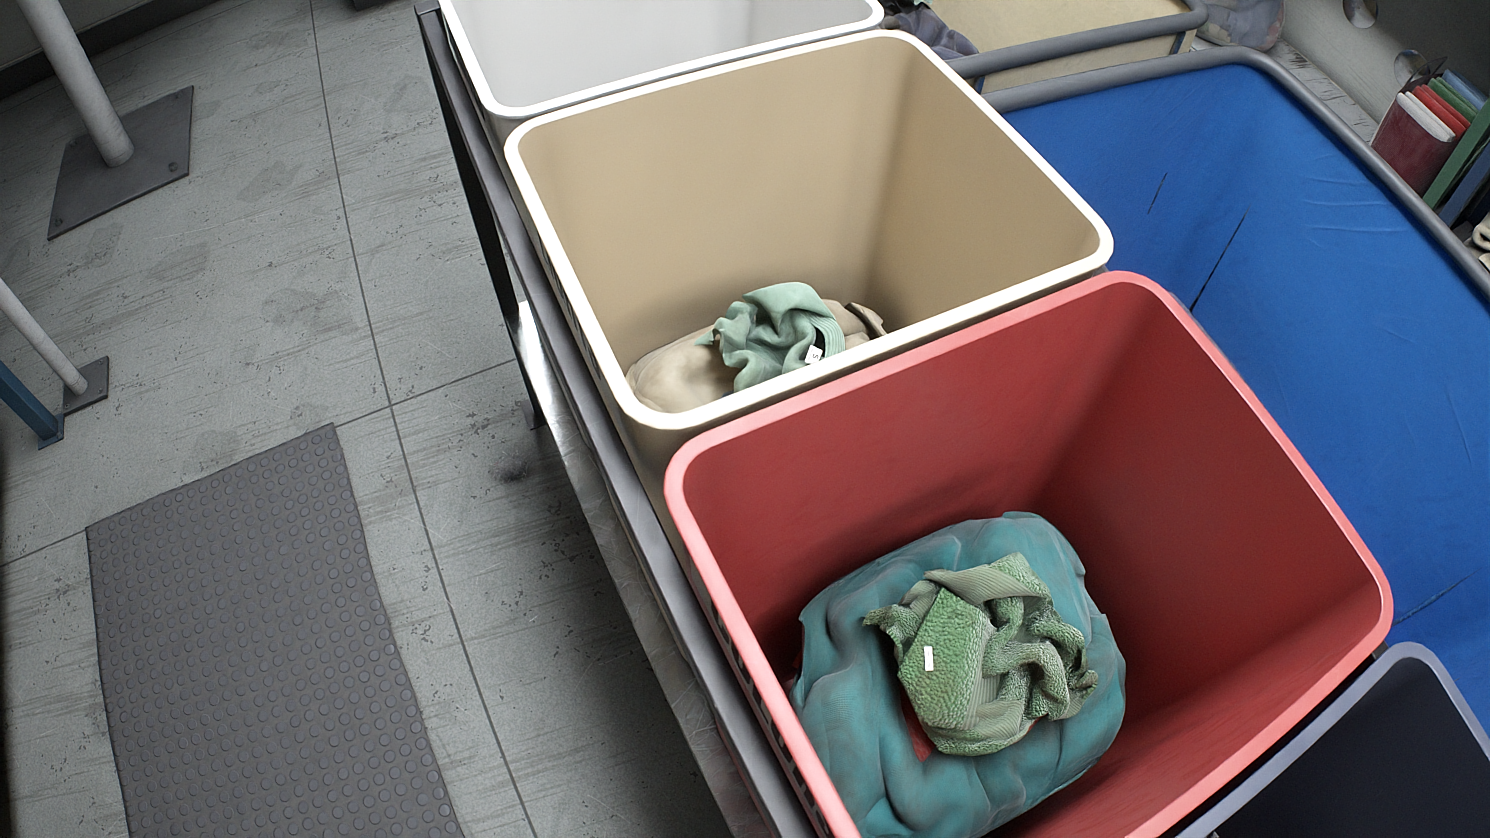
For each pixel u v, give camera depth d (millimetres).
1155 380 567
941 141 709
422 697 1167
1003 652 567
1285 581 497
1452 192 1755
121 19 2152
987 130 645
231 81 2030
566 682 1193
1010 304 545
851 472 576
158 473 1351
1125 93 883
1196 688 617
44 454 1357
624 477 511
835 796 362
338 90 1979
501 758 1124
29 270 1637
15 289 1603
